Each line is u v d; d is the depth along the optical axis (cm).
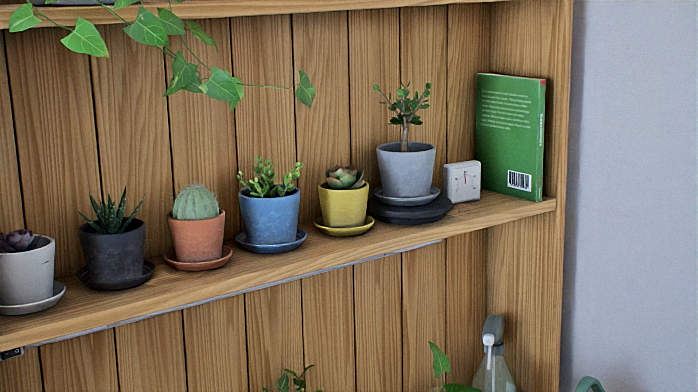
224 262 113.8
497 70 149.2
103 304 102.6
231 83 93.9
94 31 88.3
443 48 143.2
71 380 115.8
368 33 133.9
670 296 137.7
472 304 158.0
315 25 128.1
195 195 111.8
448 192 140.3
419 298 150.0
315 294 136.8
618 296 145.3
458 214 135.9
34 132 107.3
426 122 143.9
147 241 118.6
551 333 149.4
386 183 132.7
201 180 121.7
